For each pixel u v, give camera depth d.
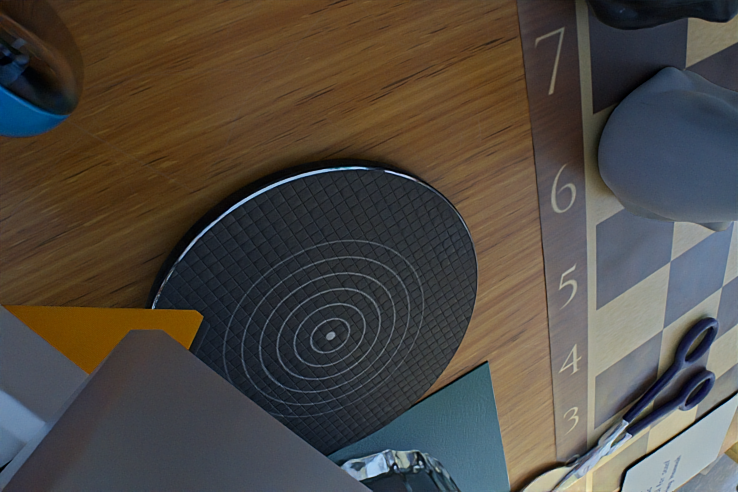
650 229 0.206
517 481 0.253
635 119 0.156
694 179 0.143
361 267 0.143
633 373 0.255
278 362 0.146
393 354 0.164
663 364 0.266
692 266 0.235
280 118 0.122
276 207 0.125
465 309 0.169
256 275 0.131
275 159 0.126
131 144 0.110
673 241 0.218
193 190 0.121
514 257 0.178
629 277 0.214
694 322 0.261
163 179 0.117
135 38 0.102
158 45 0.104
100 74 0.102
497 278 0.179
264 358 0.143
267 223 0.126
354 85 0.126
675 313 0.247
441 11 0.127
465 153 0.150
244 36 0.111
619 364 0.244
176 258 0.120
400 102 0.134
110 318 0.071
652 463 0.321
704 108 0.147
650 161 0.152
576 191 0.176
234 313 0.133
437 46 0.131
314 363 0.151
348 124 0.130
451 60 0.135
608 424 0.269
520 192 0.166
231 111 0.117
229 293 0.130
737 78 0.189
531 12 0.138
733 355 0.307
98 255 0.118
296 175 0.124
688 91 0.155
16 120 0.054
